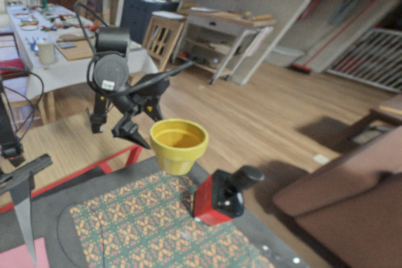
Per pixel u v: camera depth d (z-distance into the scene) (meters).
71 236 0.485
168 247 0.466
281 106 2.135
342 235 0.859
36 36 1.805
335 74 2.802
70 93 2.342
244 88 2.459
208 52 2.815
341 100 2.239
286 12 1.945
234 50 2.165
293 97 2.288
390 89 2.329
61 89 2.420
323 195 0.886
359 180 0.777
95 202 0.556
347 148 1.633
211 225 0.488
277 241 0.478
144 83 0.231
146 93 0.300
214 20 2.260
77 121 0.907
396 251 0.735
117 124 0.342
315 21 2.736
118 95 0.248
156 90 0.284
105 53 0.302
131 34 3.805
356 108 2.110
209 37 2.746
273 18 2.049
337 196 0.847
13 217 0.522
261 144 1.667
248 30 2.030
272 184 1.355
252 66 2.339
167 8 3.018
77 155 0.741
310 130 1.816
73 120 0.913
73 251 0.459
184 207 0.545
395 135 0.957
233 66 2.456
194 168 0.653
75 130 0.856
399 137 0.941
